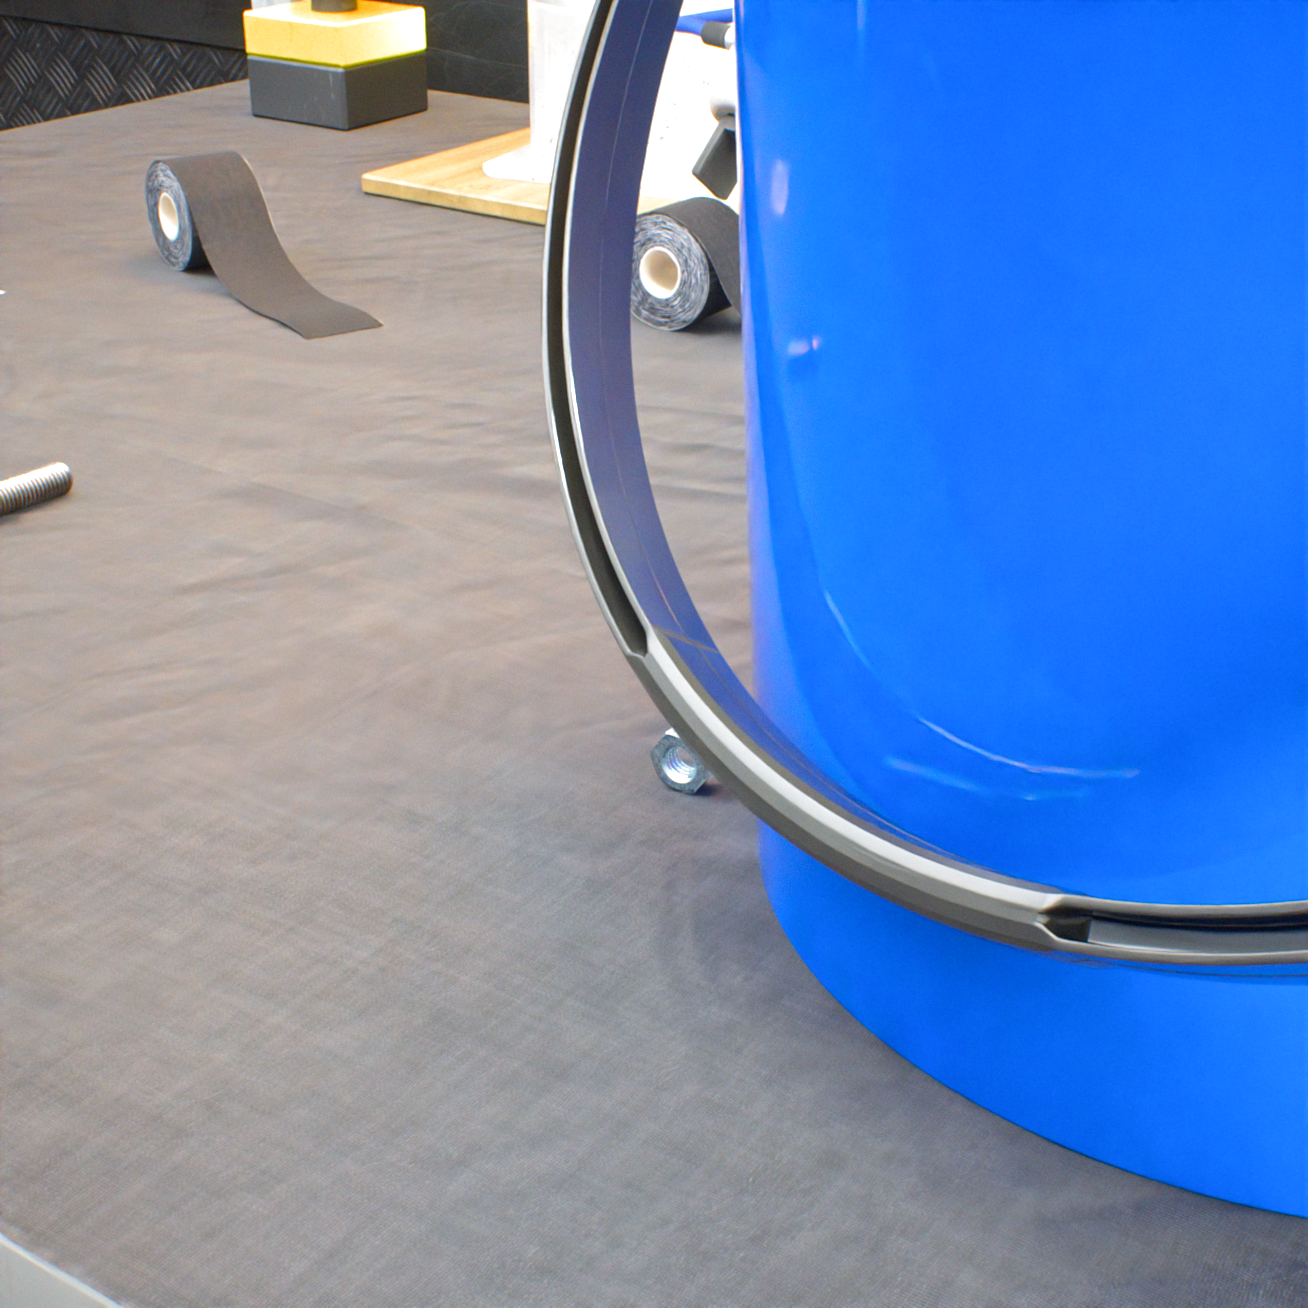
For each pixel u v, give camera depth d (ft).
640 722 1.469
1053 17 0.797
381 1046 1.121
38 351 2.250
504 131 3.346
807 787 1.020
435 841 1.317
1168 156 0.789
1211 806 0.909
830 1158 1.040
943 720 0.989
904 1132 1.059
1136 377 0.837
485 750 1.429
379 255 2.632
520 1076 1.098
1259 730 0.881
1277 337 0.798
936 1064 1.091
